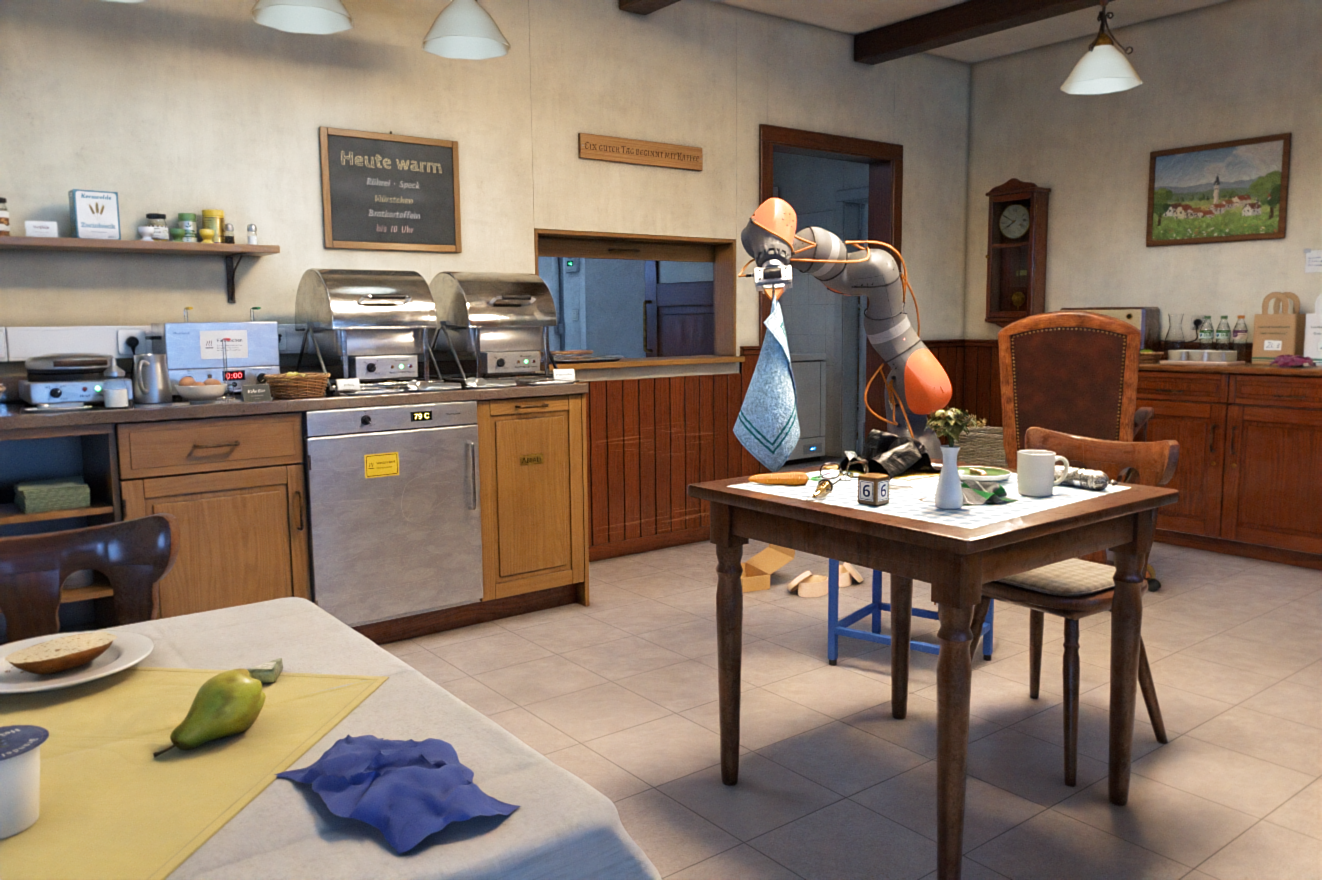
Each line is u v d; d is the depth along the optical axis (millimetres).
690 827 2254
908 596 2796
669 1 4457
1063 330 3738
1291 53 4780
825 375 7902
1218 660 3305
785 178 8412
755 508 2206
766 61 5149
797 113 5315
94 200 3239
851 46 5520
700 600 4066
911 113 5876
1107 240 5572
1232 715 2852
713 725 2817
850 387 8123
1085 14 5177
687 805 2356
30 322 3286
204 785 856
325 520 3291
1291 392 4430
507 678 3202
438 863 731
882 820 2277
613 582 4356
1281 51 4813
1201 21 5090
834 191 7991
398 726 978
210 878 714
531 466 3784
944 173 6111
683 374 4993
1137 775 2487
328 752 876
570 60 4442
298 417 3232
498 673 3248
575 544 3936
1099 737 2712
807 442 7843
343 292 3438
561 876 771
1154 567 4524
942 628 1888
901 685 2829
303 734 959
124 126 3402
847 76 5521
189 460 3040
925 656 3371
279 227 3742
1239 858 2104
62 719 1001
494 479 3699
